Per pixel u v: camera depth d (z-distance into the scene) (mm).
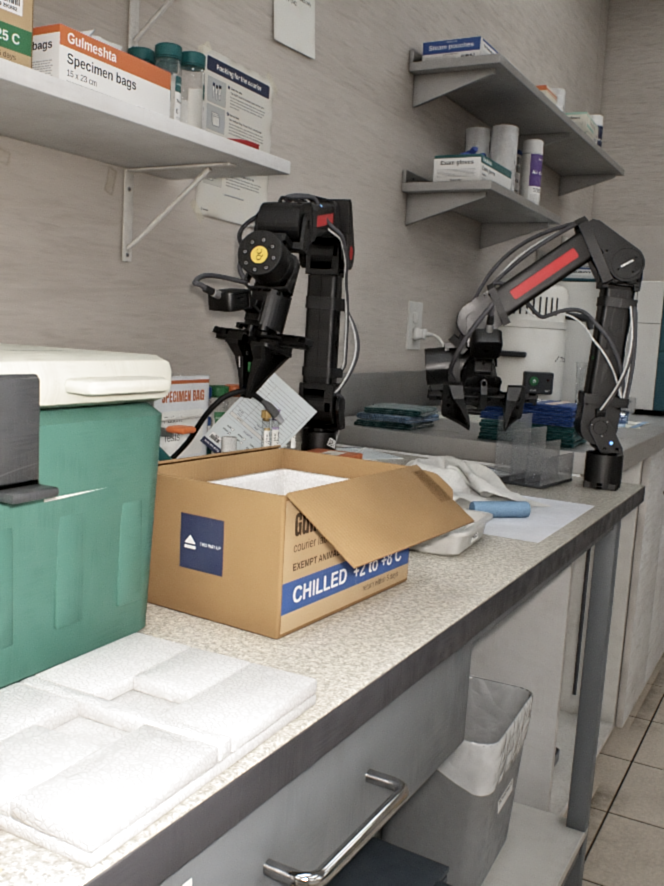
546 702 1669
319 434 1526
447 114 2370
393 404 1923
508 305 1420
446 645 721
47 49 973
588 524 1159
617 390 1389
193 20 1432
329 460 879
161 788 414
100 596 613
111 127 1048
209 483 689
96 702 500
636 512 2184
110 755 439
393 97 2083
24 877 365
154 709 518
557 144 2832
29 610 555
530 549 1001
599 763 2300
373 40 1967
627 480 2182
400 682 644
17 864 374
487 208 2372
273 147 1674
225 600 689
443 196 2156
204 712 495
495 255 2825
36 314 1219
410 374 2308
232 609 686
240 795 466
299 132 1746
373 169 2036
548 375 2452
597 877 1799
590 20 3511
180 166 1277
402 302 2253
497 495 1320
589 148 2861
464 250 2586
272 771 493
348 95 1898
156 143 1131
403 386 2278
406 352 2309
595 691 1535
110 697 524
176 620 697
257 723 490
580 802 1565
